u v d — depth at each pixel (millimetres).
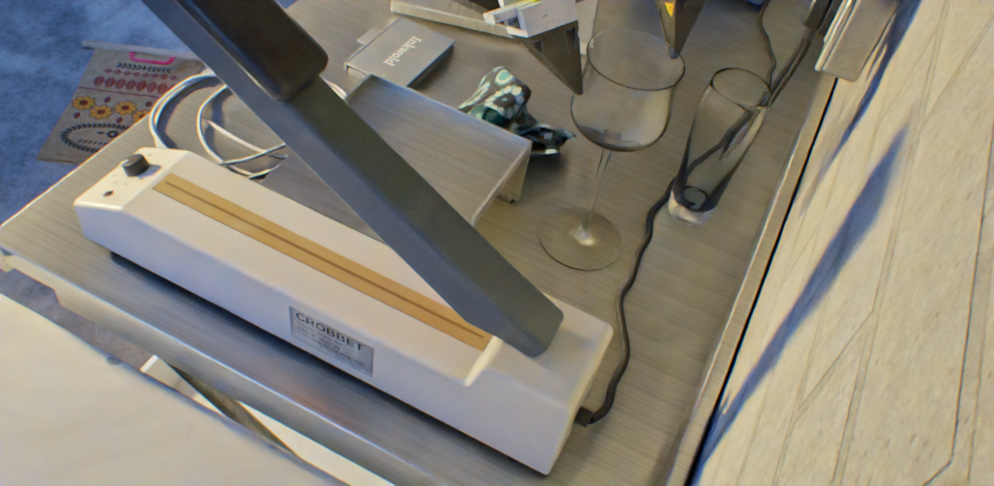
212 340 692
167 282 723
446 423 661
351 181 559
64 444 669
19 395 691
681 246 837
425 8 1010
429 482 655
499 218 827
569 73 658
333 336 650
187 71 2264
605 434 687
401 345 626
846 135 636
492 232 814
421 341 631
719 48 1076
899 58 541
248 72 525
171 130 843
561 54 644
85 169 793
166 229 666
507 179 757
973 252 225
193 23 528
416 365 625
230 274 660
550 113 944
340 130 555
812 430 314
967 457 171
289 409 682
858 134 570
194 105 871
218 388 722
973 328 200
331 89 564
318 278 655
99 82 2190
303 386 676
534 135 859
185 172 708
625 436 688
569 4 624
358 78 936
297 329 667
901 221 326
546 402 581
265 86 525
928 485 184
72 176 785
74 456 664
